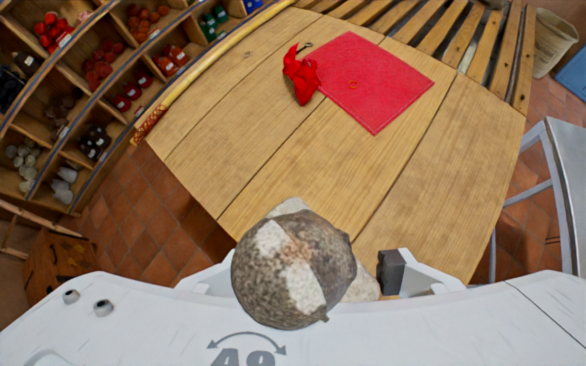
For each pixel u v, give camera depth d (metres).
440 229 0.324
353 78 0.449
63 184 1.373
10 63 0.689
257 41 0.554
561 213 0.273
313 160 0.400
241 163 0.421
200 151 0.448
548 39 0.944
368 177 0.374
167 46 1.549
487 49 0.442
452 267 0.299
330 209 0.366
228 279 0.092
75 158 1.240
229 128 0.456
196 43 1.743
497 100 0.385
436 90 0.415
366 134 0.402
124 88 1.471
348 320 0.050
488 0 0.486
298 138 0.421
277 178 0.399
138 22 1.233
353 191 0.370
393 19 0.519
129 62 1.195
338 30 0.524
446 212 0.331
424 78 0.425
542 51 1.050
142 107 1.513
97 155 1.423
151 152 1.551
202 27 1.561
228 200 0.399
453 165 0.355
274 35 0.553
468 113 0.385
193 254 1.222
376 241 0.336
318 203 0.372
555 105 1.152
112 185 1.521
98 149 1.436
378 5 0.554
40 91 0.952
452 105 0.397
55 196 1.234
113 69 1.227
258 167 0.412
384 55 0.464
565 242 0.253
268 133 0.435
